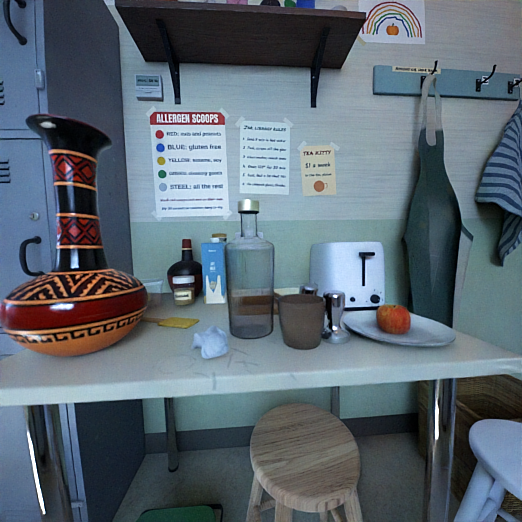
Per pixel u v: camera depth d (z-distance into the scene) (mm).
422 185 861
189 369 309
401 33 897
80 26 622
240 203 413
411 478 827
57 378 291
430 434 397
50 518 337
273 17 683
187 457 932
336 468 445
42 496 333
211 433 964
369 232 951
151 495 785
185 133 863
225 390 290
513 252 1010
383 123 922
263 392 970
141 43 758
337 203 932
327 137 909
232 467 886
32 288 300
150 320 516
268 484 419
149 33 723
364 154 925
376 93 900
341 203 933
